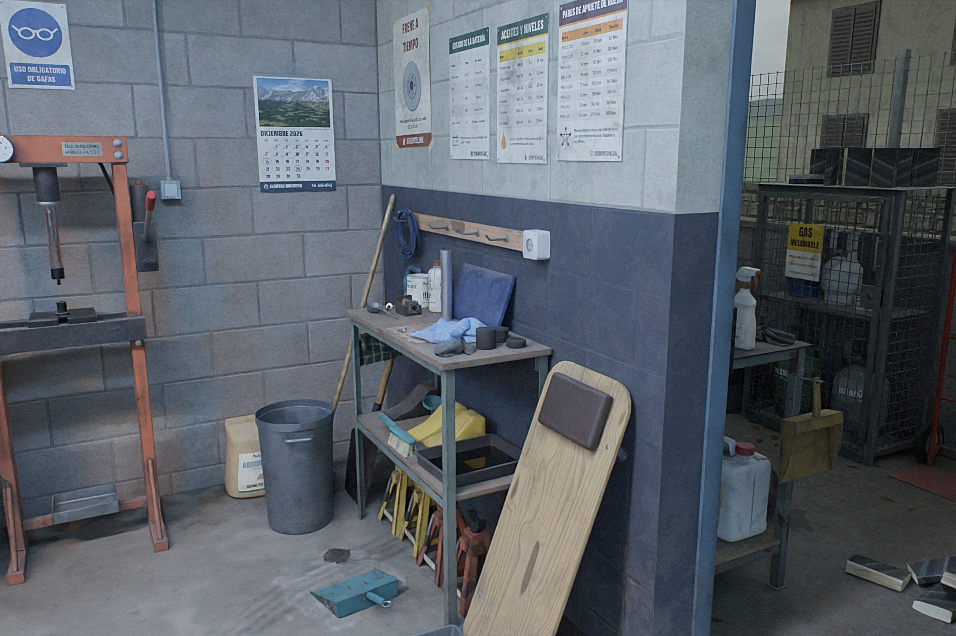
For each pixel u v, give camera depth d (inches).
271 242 128.34
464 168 106.43
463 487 91.15
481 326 95.86
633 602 81.91
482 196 102.60
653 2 69.78
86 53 110.62
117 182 104.43
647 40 71.01
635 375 77.57
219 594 99.58
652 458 76.57
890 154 132.72
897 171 136.82
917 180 137.15
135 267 107.55
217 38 118.42
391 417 113.90
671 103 68.96
